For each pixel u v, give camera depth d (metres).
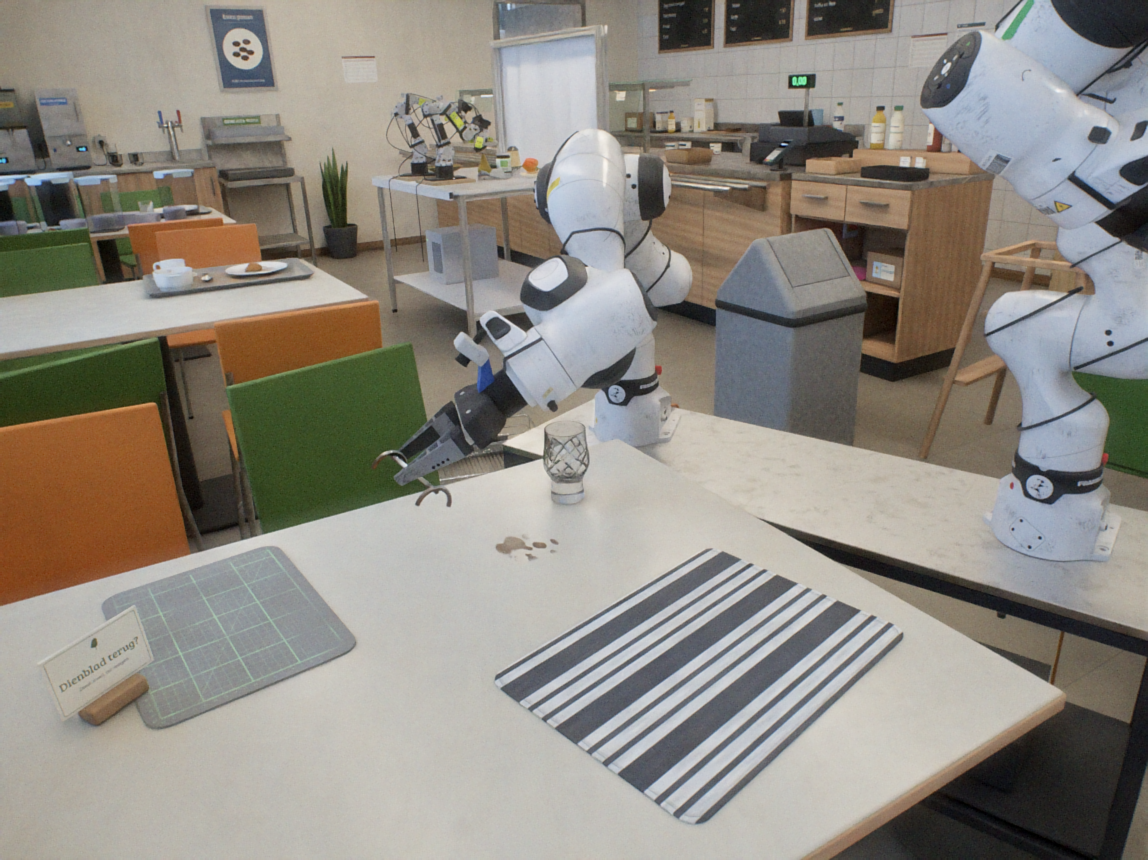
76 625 0.996
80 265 3.243
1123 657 2.008
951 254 3.764
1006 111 0.680
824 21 6.560
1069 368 1.197
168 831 0.708
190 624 0.985
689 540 1.130
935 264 3.727
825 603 0.979
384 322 5.263
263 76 6.951
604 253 1.160
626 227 1.473
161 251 3.478
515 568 1.080
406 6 7.373
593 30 4.407
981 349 4.299
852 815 0.698
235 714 0.841
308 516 1.652
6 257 3.109
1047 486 1.239
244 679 0.887
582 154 1.170
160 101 6.638
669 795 0.722
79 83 6.336
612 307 0.927
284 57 6.998
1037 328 1.191
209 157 6.897
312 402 1.636
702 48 7.797
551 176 1.191
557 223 1.169
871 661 0.878
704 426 1.809
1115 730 1.488
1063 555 1.258
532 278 1.005
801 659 0.885
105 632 0.840
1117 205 0.692
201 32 6.642
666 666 0.883
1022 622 2.150
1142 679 1.455
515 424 3.563
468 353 0.927
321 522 1.217
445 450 0.913
